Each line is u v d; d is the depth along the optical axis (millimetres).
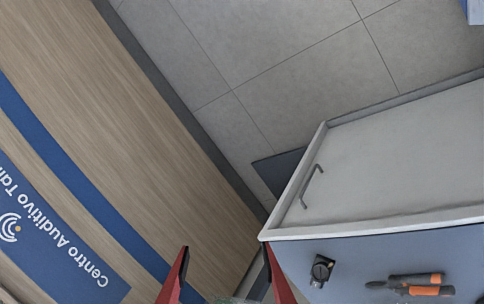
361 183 693
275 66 1106
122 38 1306
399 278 538
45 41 1036
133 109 1244
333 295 718
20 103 931
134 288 1062
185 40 1229
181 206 1294
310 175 796
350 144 871
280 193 1500
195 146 1423
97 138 1108
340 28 907
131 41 1336
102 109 1148
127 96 1237
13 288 789
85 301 927
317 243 615
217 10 1073
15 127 909
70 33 1113
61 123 1024
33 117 955
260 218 1636
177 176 1317
